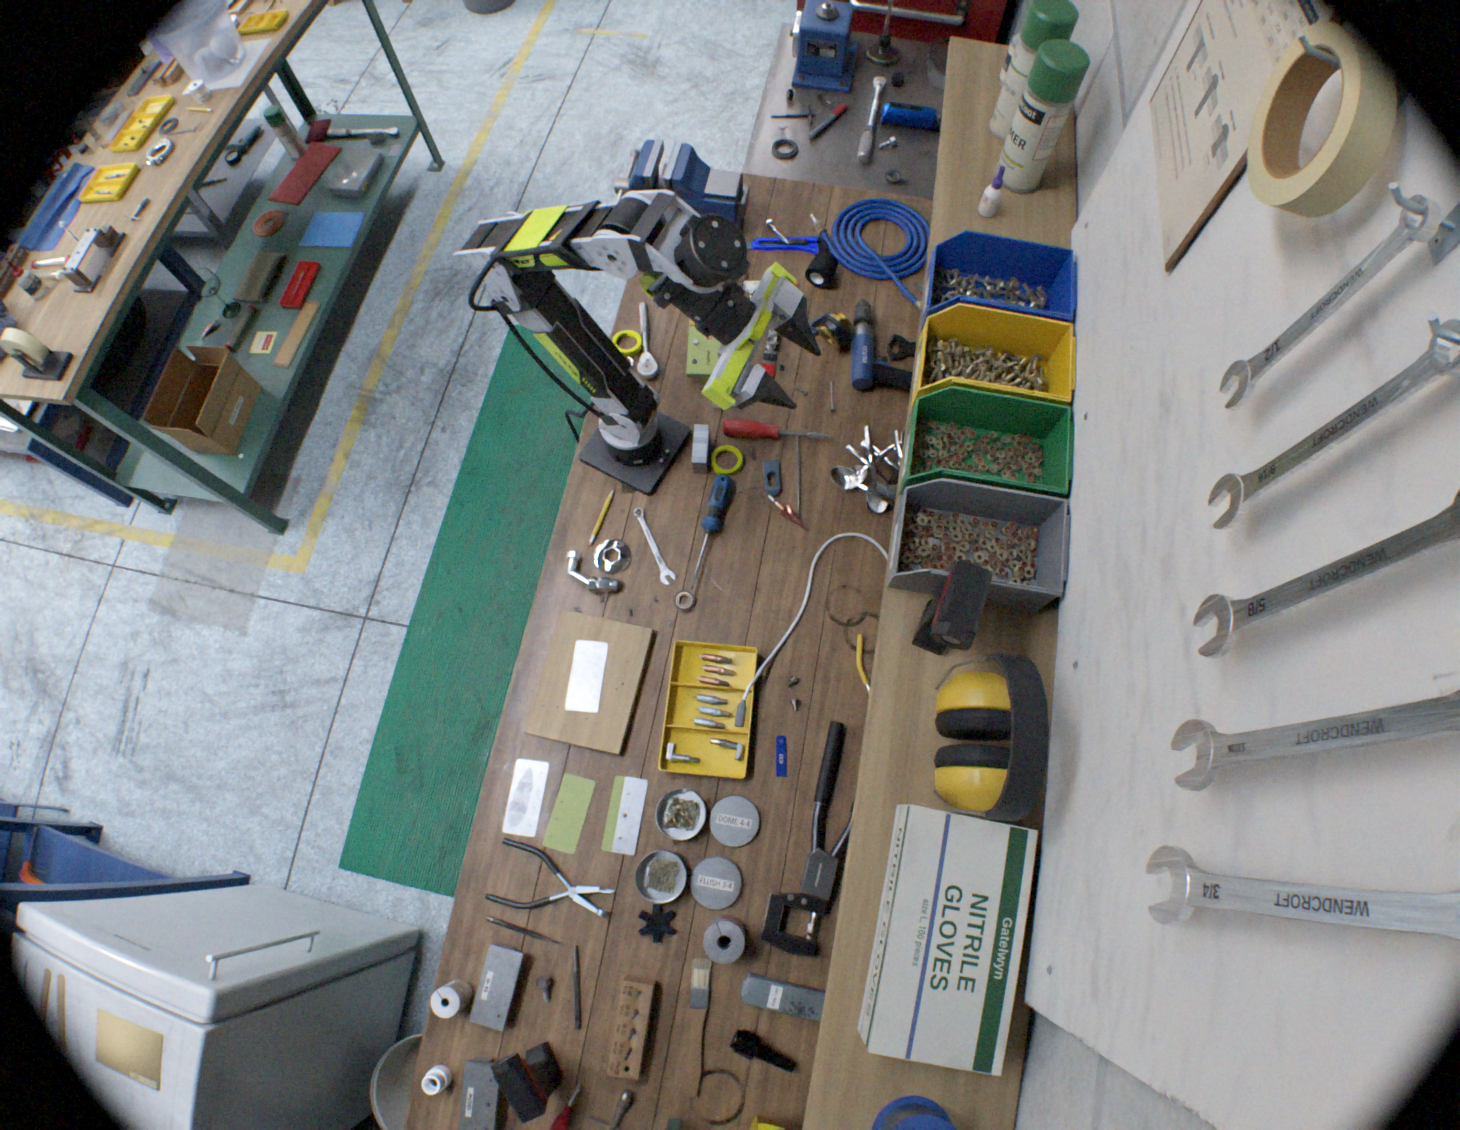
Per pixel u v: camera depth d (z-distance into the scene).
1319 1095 0.271
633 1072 0.926
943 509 0.811
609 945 1.002
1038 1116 0.601
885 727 0.747
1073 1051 0.571
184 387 1.922
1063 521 0.736
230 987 1.062
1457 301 0.271
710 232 0.673
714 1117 0.935
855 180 1.473
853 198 1.395
